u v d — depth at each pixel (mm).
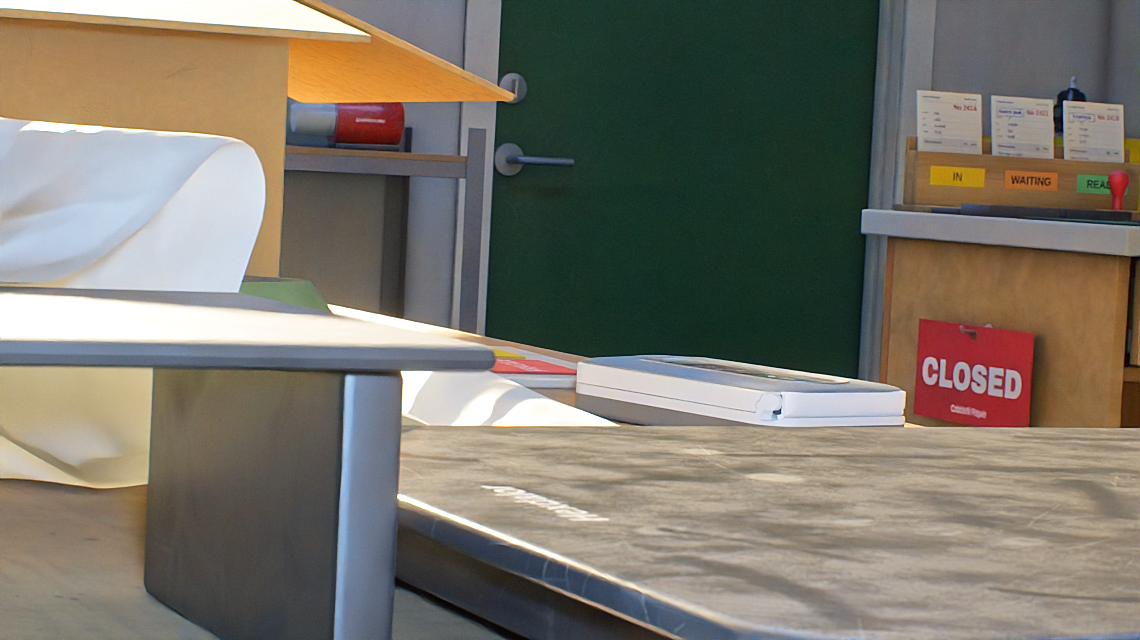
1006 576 364
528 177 4983
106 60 1088
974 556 383
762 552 375
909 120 5245
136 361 334
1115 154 3629
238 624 398
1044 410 3166
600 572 351
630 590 341
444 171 4401
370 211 4763
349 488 359
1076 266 3113
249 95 1116
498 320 4978
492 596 413
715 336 5190
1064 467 516
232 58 1112
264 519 388
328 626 361
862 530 405
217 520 410
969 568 370
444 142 4817
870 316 5300
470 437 514
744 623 316
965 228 3298
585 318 5060
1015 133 3556
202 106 1107
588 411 820
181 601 427
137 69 1094
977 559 380
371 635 362
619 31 5044
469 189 4421
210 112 1109
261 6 1066
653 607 334
